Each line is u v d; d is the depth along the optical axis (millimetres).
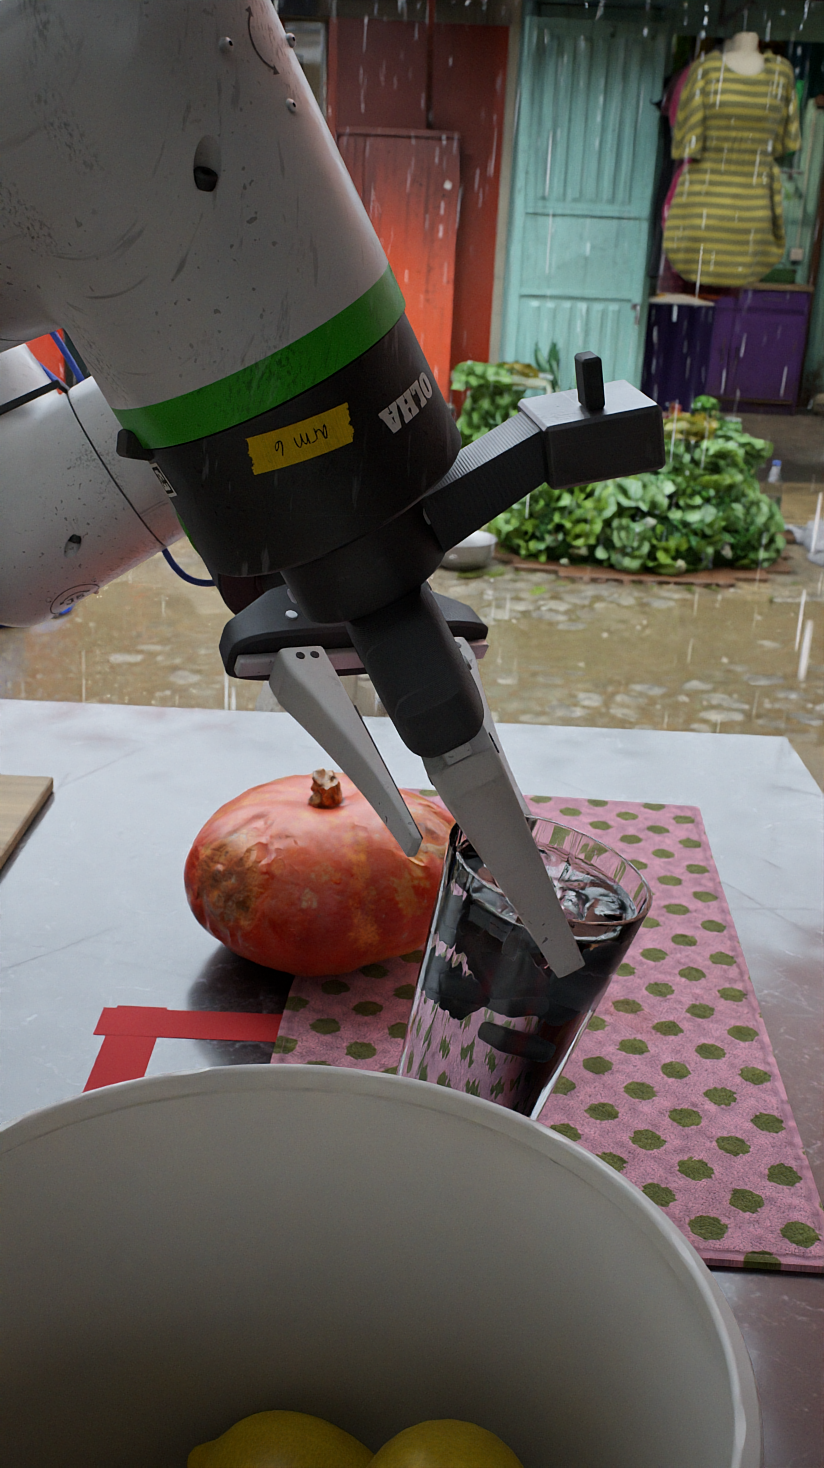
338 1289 473
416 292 7400
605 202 6492
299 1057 826
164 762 1253
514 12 7056
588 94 6328
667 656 4249
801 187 9380
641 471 498
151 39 387
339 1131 462
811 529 5861
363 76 7165
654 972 938
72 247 416
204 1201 463
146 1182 455
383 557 488
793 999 923
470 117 7225
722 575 5124
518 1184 442
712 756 1331
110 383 449
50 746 1276
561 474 493
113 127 394
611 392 511
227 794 1193
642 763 1306
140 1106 449
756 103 5715
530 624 4507
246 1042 846
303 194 422
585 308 6645
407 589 495
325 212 429
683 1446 377
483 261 7466
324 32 7103
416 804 933
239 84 403
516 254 6540
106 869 1052
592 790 1239
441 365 7501
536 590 4881
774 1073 834
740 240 5886
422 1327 467
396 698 475
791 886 1079
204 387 432
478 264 7472
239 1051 837
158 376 434
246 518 459
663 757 1323
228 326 422
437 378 7520
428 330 7452
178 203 405
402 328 463
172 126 396
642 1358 403
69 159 399
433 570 501
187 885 922
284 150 416
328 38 7101
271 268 419
